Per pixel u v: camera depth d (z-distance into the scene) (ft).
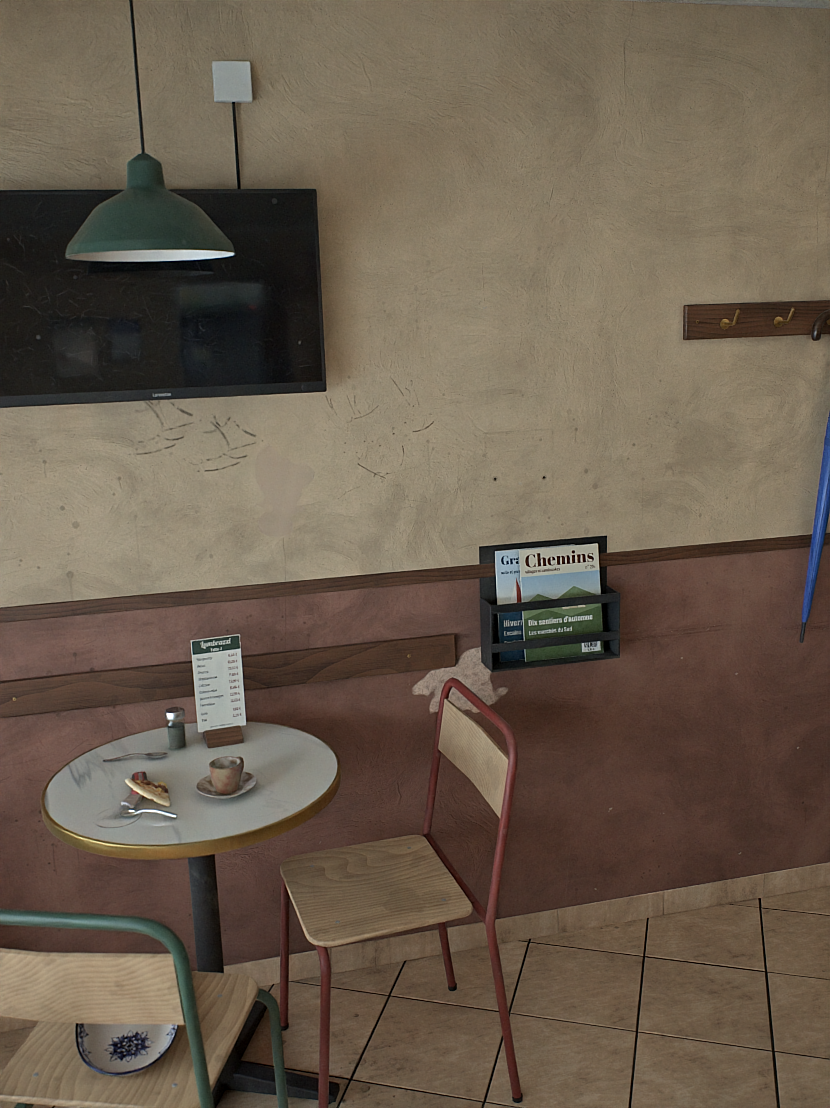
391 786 8.710
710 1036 7.990
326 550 8.185
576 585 8.649
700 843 9.563
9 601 7.688
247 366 7.518
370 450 8.112
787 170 8.481
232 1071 7.509
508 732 6.937
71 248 5.929
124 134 7.256
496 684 8.756
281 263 7.434
